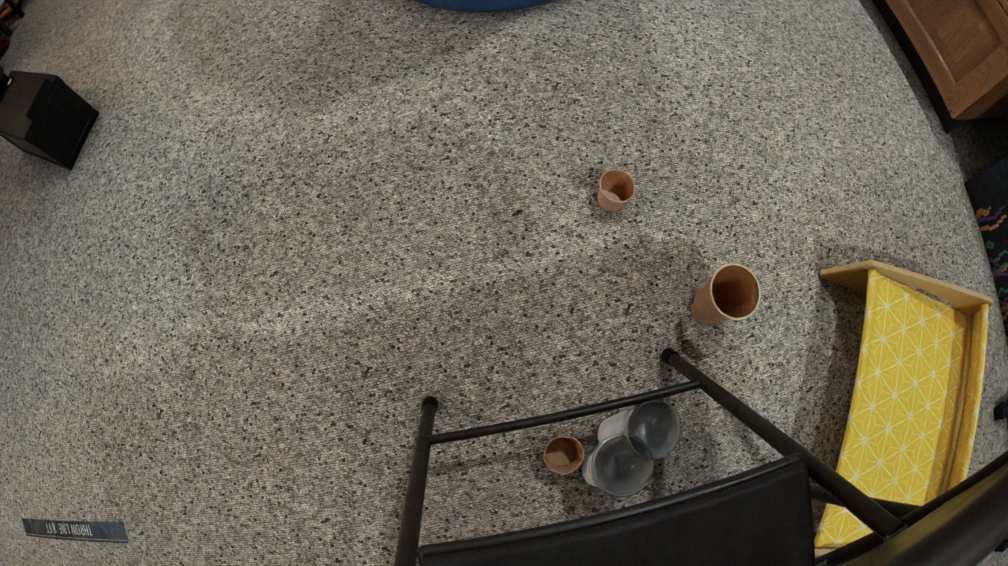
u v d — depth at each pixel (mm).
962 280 920
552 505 838
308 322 902
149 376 877
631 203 948
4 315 898
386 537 824
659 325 902
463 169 961
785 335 897
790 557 395
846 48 1049
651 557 400
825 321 902
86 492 817
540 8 1045
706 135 981
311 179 959
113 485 825
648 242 933
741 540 401
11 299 907
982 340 688
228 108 998
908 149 990
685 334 899
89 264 926
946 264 928
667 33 1035
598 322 903
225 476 840
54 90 814
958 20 738
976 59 736
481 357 891
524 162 964
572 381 883
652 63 1016
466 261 925
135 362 882
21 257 931
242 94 1005
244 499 832
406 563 425
